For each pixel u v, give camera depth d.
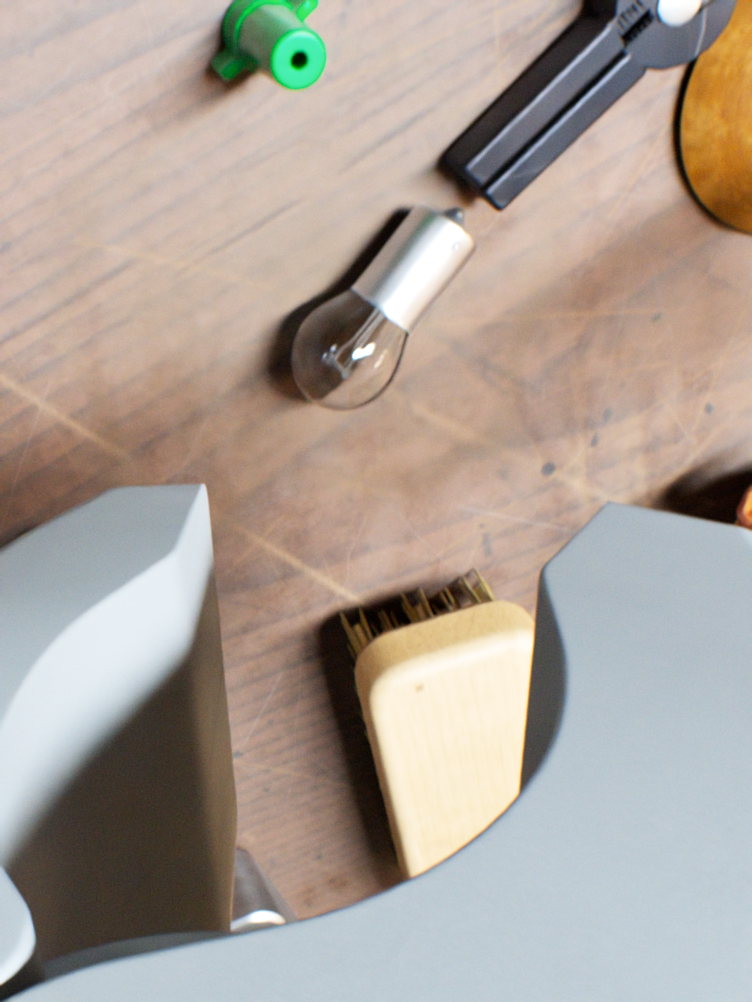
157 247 0.238
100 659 0.110
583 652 0.094
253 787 0.330
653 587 0.105
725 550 0.113
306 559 0.287
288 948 0.071
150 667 0.119
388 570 0.292
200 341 0.251
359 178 0.235
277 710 0.314
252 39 0.198
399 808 0.285
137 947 0.088
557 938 0.069
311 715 0.317
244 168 0.231
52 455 0.263
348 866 0.354
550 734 0.099
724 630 0.097
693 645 0.094
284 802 0.335
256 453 0.268
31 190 0.229
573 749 0.082
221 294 0.246
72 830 0.110
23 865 0.096
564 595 0.103
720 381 0.272
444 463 0.276
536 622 0.109
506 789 0.284
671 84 0.232
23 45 0.214
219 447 0.266
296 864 0.351
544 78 0.218
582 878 0.072
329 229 0.240
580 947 0.068
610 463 0.281
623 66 0.216
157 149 0.227
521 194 0.241
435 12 0.219
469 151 0.225
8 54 0.214
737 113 0.227
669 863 0.073
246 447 0.267
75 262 0.238
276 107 0.225
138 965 0.071
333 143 0.230
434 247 0.227
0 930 0.075
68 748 0.107
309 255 0.243
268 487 0.274
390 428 0.269
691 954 0.067
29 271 0.238
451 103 0.229
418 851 0.293
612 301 0.257
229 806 0.164
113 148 0.226
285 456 0.270
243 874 0.326
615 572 0.108
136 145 0.226
